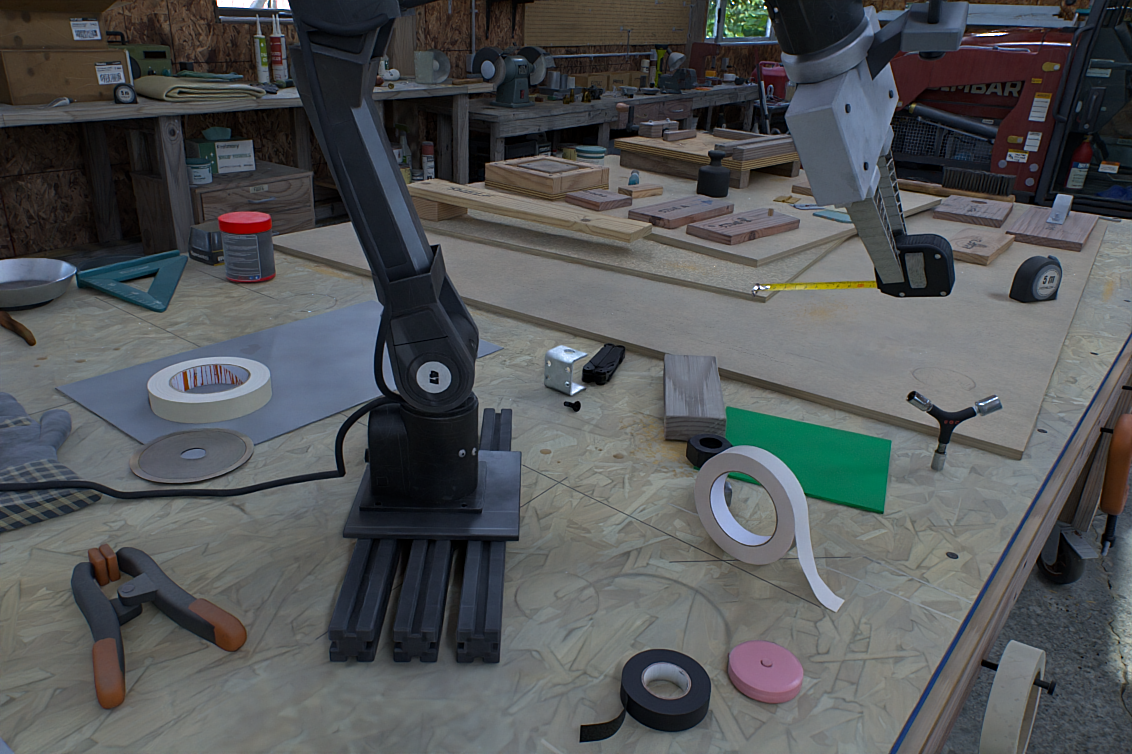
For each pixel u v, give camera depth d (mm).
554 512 771
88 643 593
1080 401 1062
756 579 695
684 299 1318
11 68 2904
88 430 869
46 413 852
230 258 1301
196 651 591
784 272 1444
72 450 831
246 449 841
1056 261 1375
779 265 1483
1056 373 1144
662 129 2283
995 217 1894
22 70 2932
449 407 655
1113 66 3818
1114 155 9243
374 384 997
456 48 5261
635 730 545
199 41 3884
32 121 2834
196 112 3295
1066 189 4124
